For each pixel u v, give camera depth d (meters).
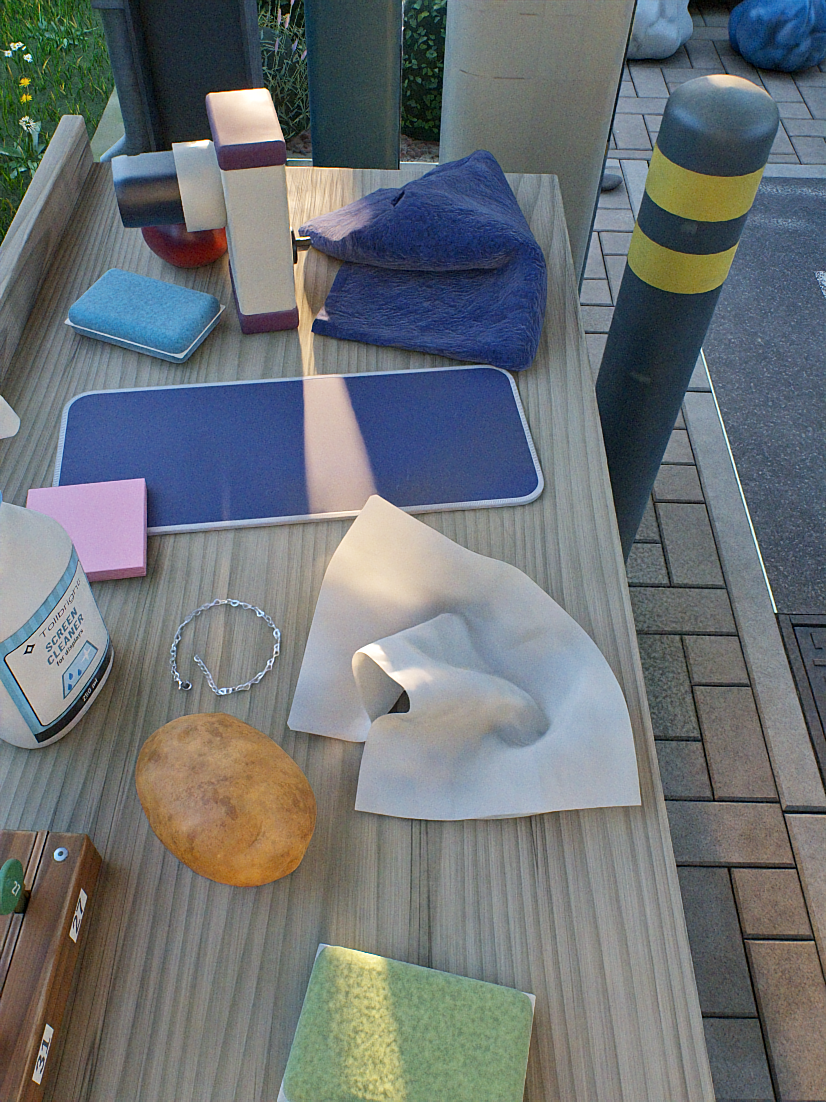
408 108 2.561
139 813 0.509
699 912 1.324
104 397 0.705
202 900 0.481
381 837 0.504
